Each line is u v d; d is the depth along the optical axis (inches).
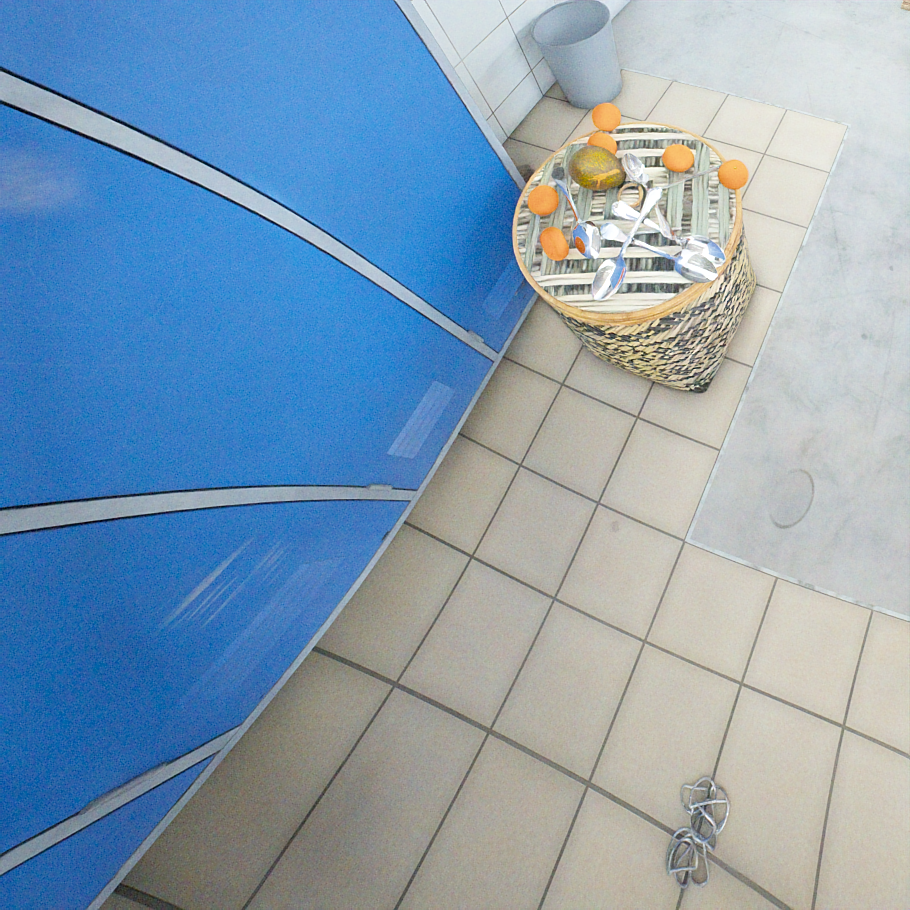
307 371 22.95
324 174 21.17
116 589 19.88
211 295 18.73
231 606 23.62
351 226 23.13
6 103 14.46
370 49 21.48
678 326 32.49
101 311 16.67
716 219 32.27
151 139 16.30
